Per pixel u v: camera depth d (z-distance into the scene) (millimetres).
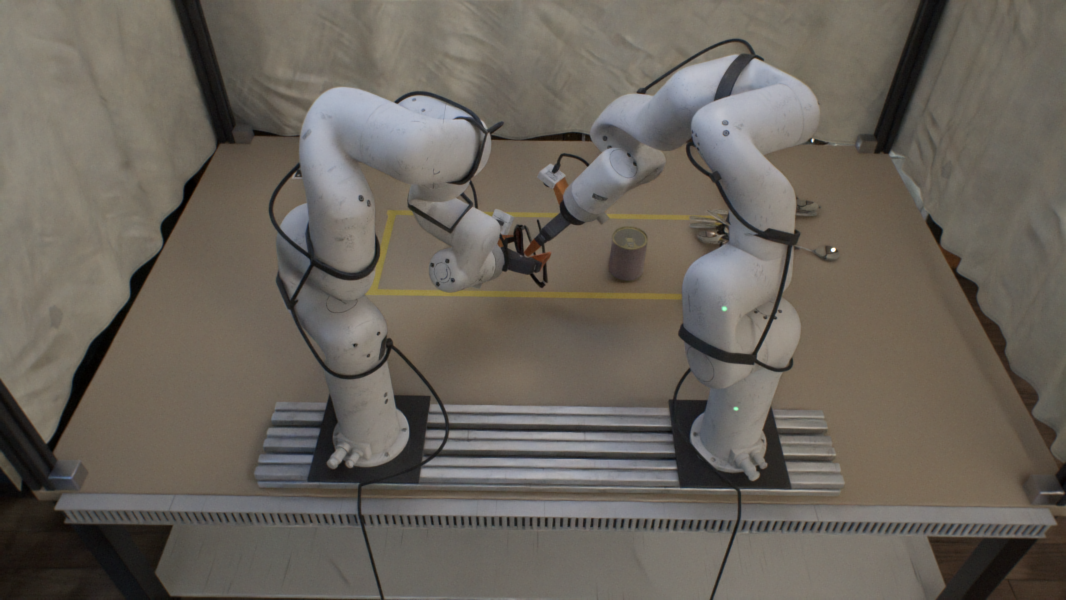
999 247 1622
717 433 1275
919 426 1431
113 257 1591
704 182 1961
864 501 1319
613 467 1314
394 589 1703
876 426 1430
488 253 1338
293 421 1378
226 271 1707
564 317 1619
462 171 1051
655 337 1582
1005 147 1586
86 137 1498
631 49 1918
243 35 1922
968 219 1714
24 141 1314
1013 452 1393
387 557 1756
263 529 1801
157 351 1539
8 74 1272
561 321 1611
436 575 1727
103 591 1939
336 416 1271
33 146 1336
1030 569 2009
